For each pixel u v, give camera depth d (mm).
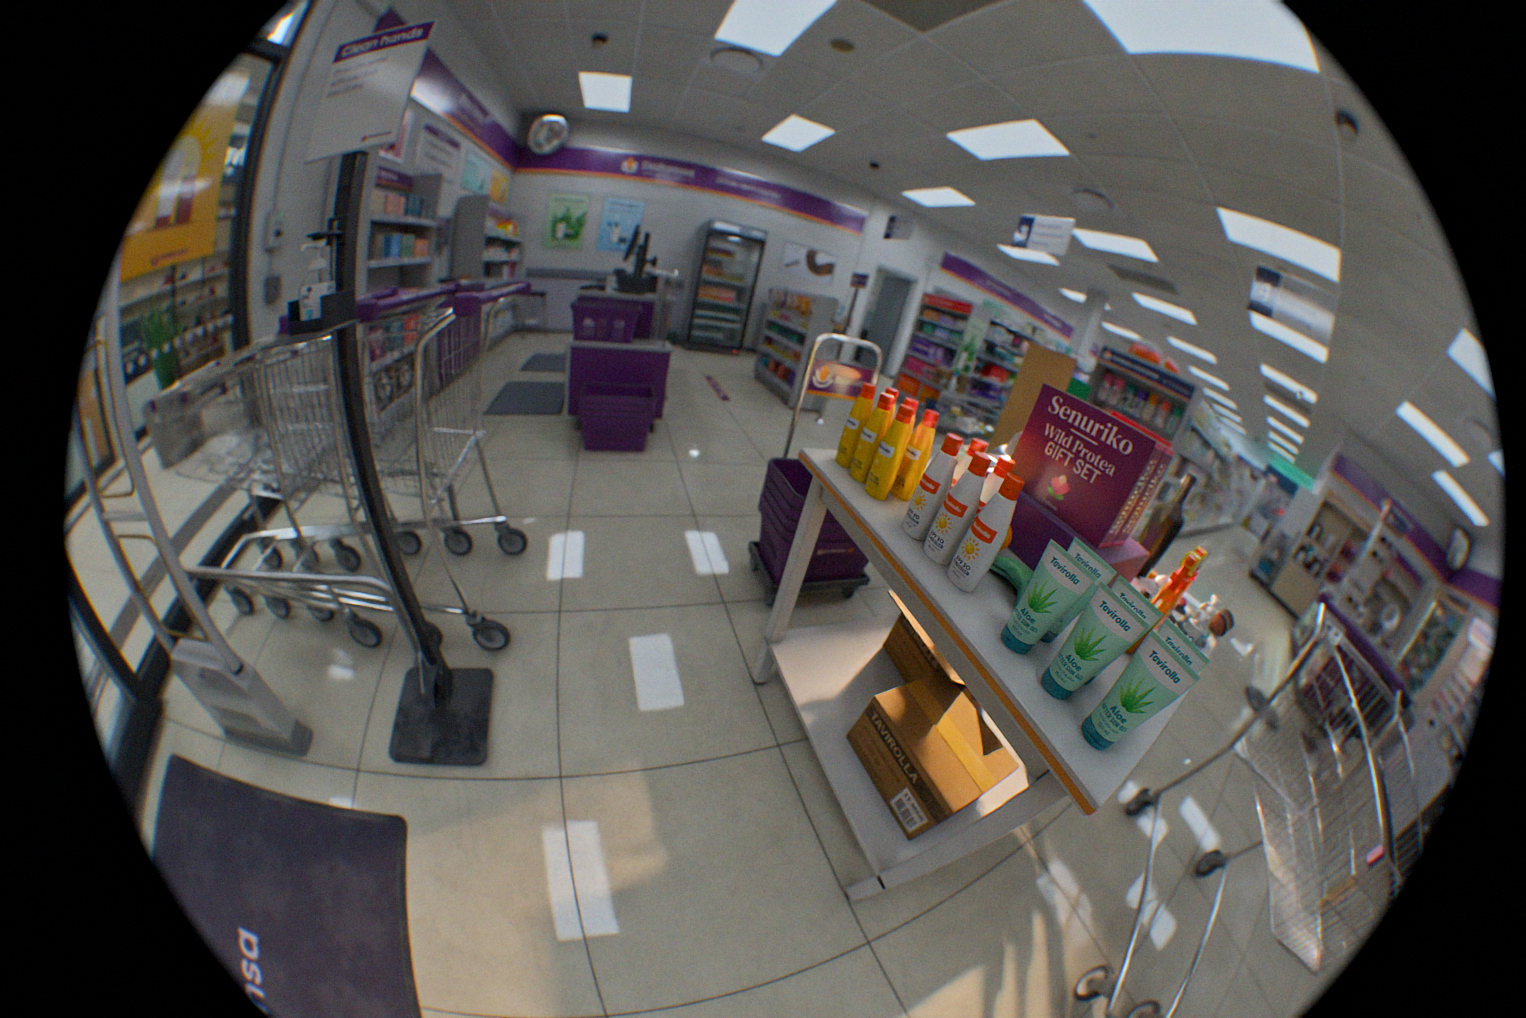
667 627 1339
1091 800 278
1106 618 352
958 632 474
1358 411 1736
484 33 1107
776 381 4208
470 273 2915
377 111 199
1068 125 1735
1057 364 1922
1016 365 5138
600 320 2204
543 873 592
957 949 585
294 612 768
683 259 5299
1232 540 6326
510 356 3771
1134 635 323
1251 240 1448
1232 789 931
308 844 314
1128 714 300
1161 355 2847
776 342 4356
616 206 4475
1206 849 706
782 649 1103
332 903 246
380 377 1639
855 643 1184
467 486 1683
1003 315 4586
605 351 2262
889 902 703
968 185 3873
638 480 2122
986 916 661
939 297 4761
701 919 610
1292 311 1108
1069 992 412
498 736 832
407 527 1112
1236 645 2102
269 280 649
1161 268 3254
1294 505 3545
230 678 302
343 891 291
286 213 579
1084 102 1362
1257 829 695
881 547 619
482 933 412
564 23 1308
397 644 907
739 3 1290
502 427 2292
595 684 1073
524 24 1173
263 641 614
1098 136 1660
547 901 540
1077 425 574
